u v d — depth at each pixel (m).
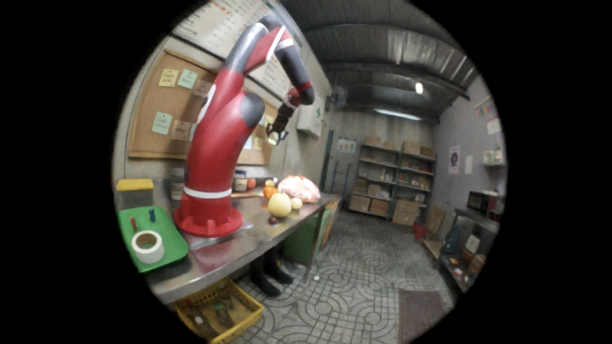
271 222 0.386
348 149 3.612
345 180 3.646
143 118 0.184
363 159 3.054
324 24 1.042
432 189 2.410
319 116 1.346
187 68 0.276
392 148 2.839
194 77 0.327
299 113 1.222
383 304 0.624
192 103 0.372
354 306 0.654
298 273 1.028
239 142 0.280
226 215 0.286
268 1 0.367
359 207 3.097
